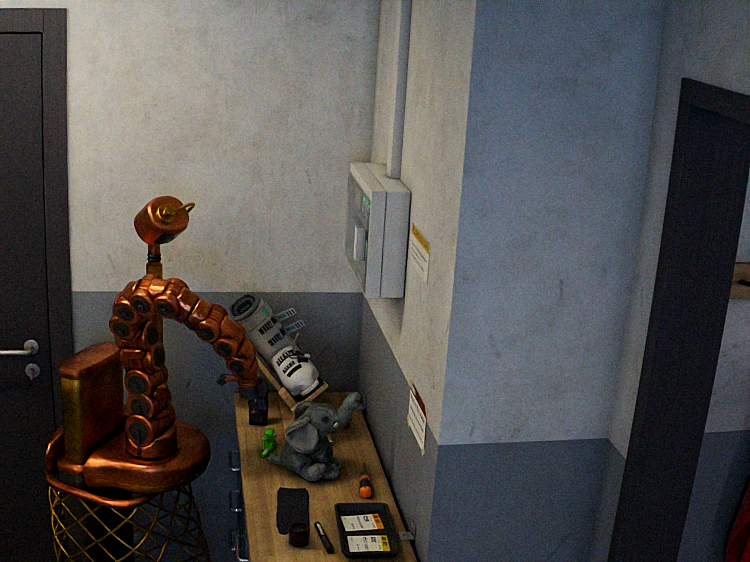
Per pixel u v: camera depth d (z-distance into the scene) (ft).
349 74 10.333
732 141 6.641
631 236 7.395
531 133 7.013
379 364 10.099
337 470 9.321
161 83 10.030
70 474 9.568
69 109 9.944
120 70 9.915
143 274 10.616
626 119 7.101
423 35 8.221
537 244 7.283
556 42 6.837
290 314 10.187
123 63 9.899
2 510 11.193
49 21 9.593
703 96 6.303
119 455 9.501
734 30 5.944
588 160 7.149
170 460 9.487
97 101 9.970
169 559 11.747
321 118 10.428
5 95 9.787
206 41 9.977
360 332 11.247
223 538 11.777
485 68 6.812
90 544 9.519
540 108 6.967
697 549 8.462
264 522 8.523
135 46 9.868
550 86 6.929
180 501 11.527
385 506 8.772
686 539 8.401
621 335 7.642
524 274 7.339
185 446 9.789
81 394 9.395
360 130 10.538
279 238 10.753
